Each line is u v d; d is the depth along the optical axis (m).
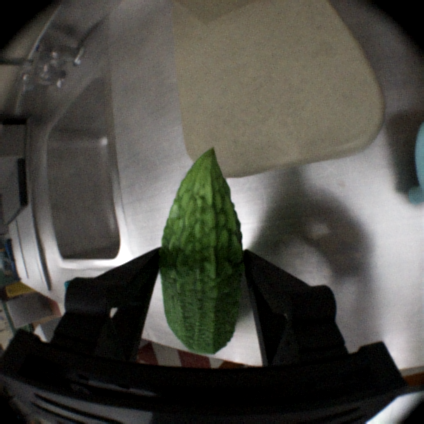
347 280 0.186
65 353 0.063
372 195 0.166
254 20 0.152
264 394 0.063
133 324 0.114
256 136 0.173
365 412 0.052
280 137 0.164
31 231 0.628
